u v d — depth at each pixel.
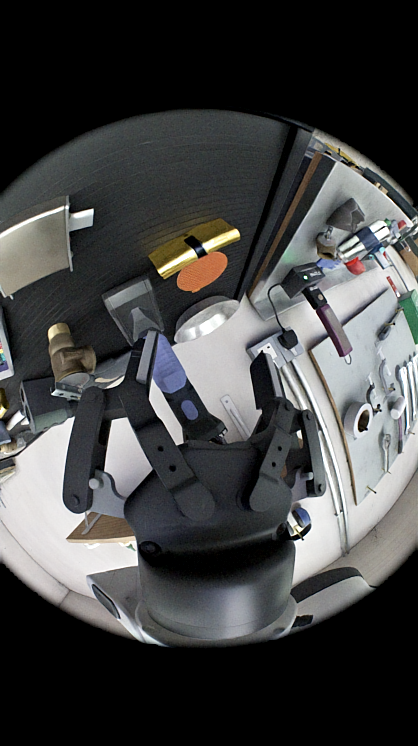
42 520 0.421
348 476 0.455
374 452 0.427
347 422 0.407
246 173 0.066
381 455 0.425
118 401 0.077
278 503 0.065
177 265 0.127
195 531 0.051
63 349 0.128
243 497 0.061
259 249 0.189
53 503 0.437
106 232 0.083
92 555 0.416
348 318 0.493
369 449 0.428
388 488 0.441
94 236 0.079
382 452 0.426
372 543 0.303
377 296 0.506
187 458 0.069
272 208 0.111
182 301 0.260
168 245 0.127
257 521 0.058
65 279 0.097
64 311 0.128
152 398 0.472
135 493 0.056
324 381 0.451
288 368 0.479
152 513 0.052
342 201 0.096
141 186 0.058
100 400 0.070
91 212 0.051
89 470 0.052
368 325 0.458
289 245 0.216
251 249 0.193
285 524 0.061
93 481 0.051
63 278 0.095
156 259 0.129
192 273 0.198
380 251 0.331
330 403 0.473
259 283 0.376
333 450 0.438
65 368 0.125
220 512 0.058
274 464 0.071
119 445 0.463
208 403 0.472
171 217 0.100
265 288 0.385
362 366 0.448
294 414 0.102
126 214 0.077
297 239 0.201
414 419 0.412
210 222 0.119
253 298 0.448
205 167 0.055
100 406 0.068
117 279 0.139
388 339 0.457
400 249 0.508
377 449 0.428
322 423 0.445
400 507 0.344
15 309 0.076
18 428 0.251
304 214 0.139
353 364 0.448
